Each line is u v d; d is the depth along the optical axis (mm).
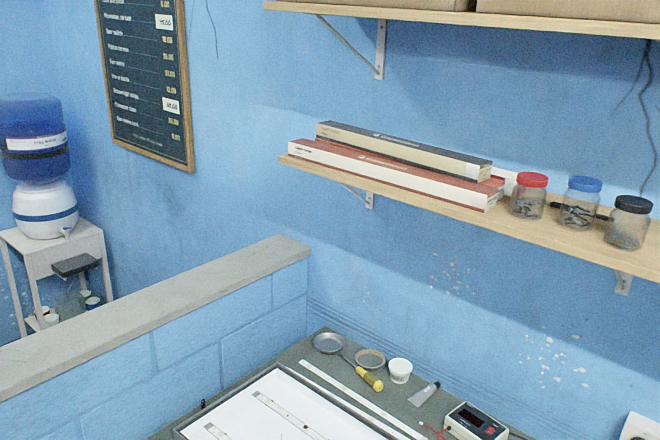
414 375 1462
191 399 1440
